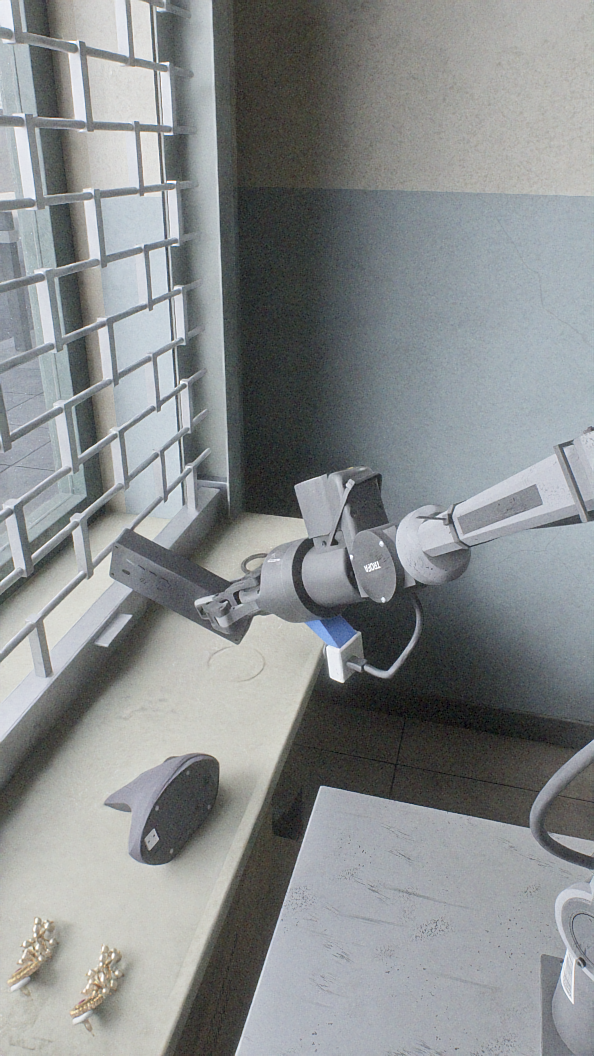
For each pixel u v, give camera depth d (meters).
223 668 0.838
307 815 1.362
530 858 0.605
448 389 1.269
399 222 1.171
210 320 1.068
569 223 1.109
